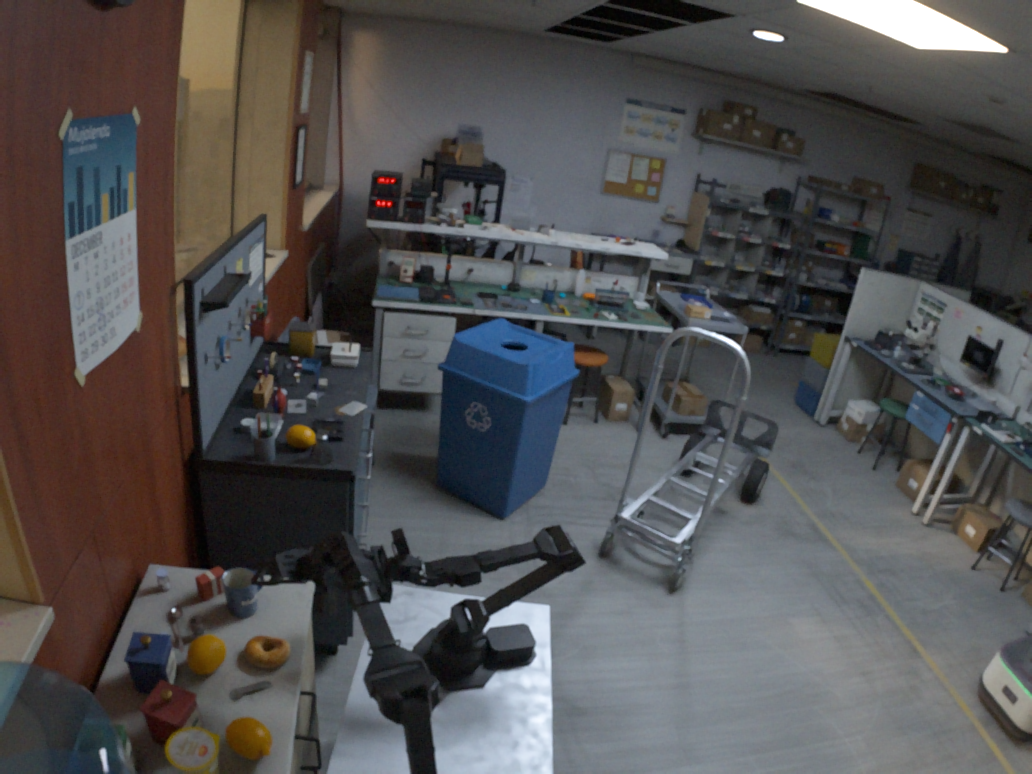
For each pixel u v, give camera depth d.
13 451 0.849
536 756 1.274
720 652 2.519
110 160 1.098
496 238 3.941
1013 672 2.087
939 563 3.239
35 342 0.905
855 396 4.829
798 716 2.207
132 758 0.924
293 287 3.650
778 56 3.735
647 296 5.820
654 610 2.730
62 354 1.006
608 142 5.600
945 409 3.505
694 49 4.330
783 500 3.725
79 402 1.088
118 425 1.288
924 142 5.864
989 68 2.194
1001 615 2.810
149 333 1.447
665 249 5.675
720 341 2.510
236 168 3.000
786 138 5.484
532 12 3.941
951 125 4.432
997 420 3.279
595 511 3.394
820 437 4.637
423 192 3.776
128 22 1.045
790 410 5.040
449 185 5.595
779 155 5.823
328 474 1.863
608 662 2.418
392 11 4.630
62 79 0.854
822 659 2.507
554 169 5.650
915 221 6.290
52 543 0.979
